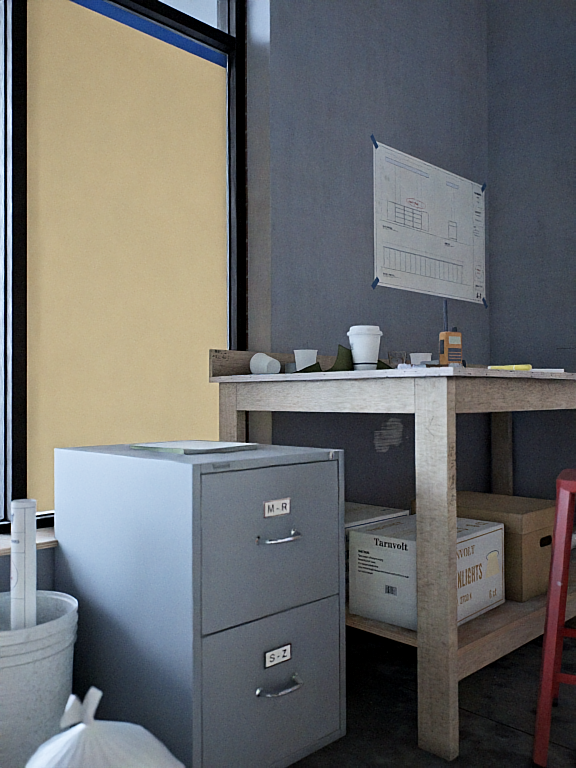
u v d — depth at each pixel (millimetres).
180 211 2354
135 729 1097
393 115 2936
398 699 1869
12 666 1378
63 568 1759
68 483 1742
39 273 1997
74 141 2080
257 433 2455
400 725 1722
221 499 1411
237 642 1435
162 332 2293
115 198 2175
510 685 1955
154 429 2267
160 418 2284
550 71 3268
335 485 1662
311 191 2564
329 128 2641
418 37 3078
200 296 2409
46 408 2005
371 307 2809
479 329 3419
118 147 2185
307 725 1580
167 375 2305
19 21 1923
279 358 2373
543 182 3289
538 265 3304
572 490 1535
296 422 2488
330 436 2618
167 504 1420
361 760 1557
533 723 1729
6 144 1927
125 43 2212
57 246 2036
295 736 1552
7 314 1915
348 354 1866
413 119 3041
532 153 3330
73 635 1530
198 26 2370
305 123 2546
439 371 1554
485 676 2019
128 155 2210
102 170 2144
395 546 1770
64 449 1761
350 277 2717
